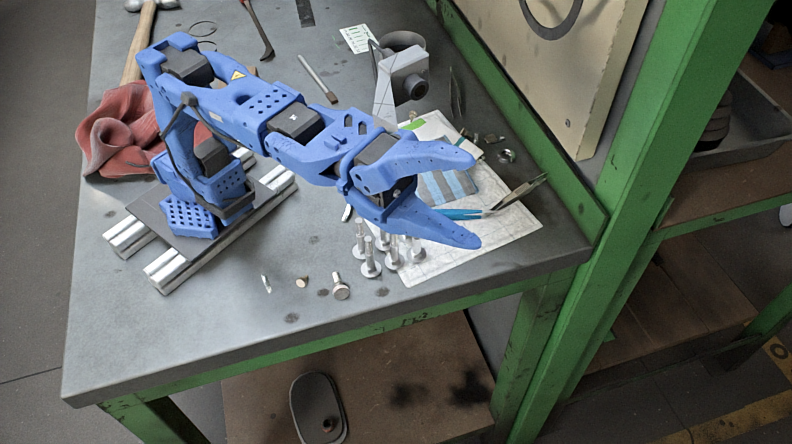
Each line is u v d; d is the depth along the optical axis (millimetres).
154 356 592
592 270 718
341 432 1159
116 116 810
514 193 713
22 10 2800
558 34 515
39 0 2863
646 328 1324
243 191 616
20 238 1831
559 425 1389
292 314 622
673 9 465
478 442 1366
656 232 722
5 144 2138
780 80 877
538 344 895
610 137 607
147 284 652
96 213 727
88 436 1404
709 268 1431
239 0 1064
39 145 2129
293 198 736
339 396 1232
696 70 480
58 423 1427
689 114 525
